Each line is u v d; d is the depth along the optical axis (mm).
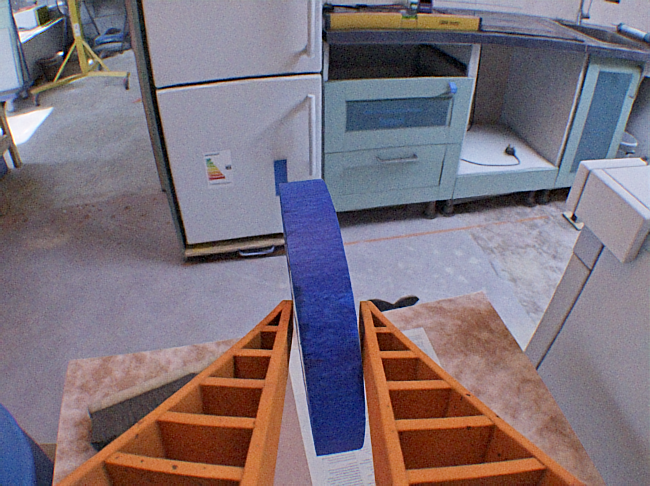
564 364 661
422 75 1904
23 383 1264
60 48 4780
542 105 1965
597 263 570
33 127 3089
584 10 2015
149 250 1857
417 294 1658
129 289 1662
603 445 554
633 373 499
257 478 71
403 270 1767
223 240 1759
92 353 1399
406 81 1522
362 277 1734
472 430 85
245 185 1556
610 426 541
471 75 1574
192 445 88
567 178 1994
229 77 1300
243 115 1389
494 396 537
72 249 1855
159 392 505
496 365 577
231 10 1169
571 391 642
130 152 2625
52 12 4785
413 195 1860
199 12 1151
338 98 1514
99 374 556
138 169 2443
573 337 636
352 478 454
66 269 1745
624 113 1808
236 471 72
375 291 1672
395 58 1982
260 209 1634
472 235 1953
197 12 1150
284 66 1314
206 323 1535
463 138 1750
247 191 1573
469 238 1935
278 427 104
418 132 1668
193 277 1726
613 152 1953
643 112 2069
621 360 524
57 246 1871
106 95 3571
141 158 2553
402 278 1729
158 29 1153
